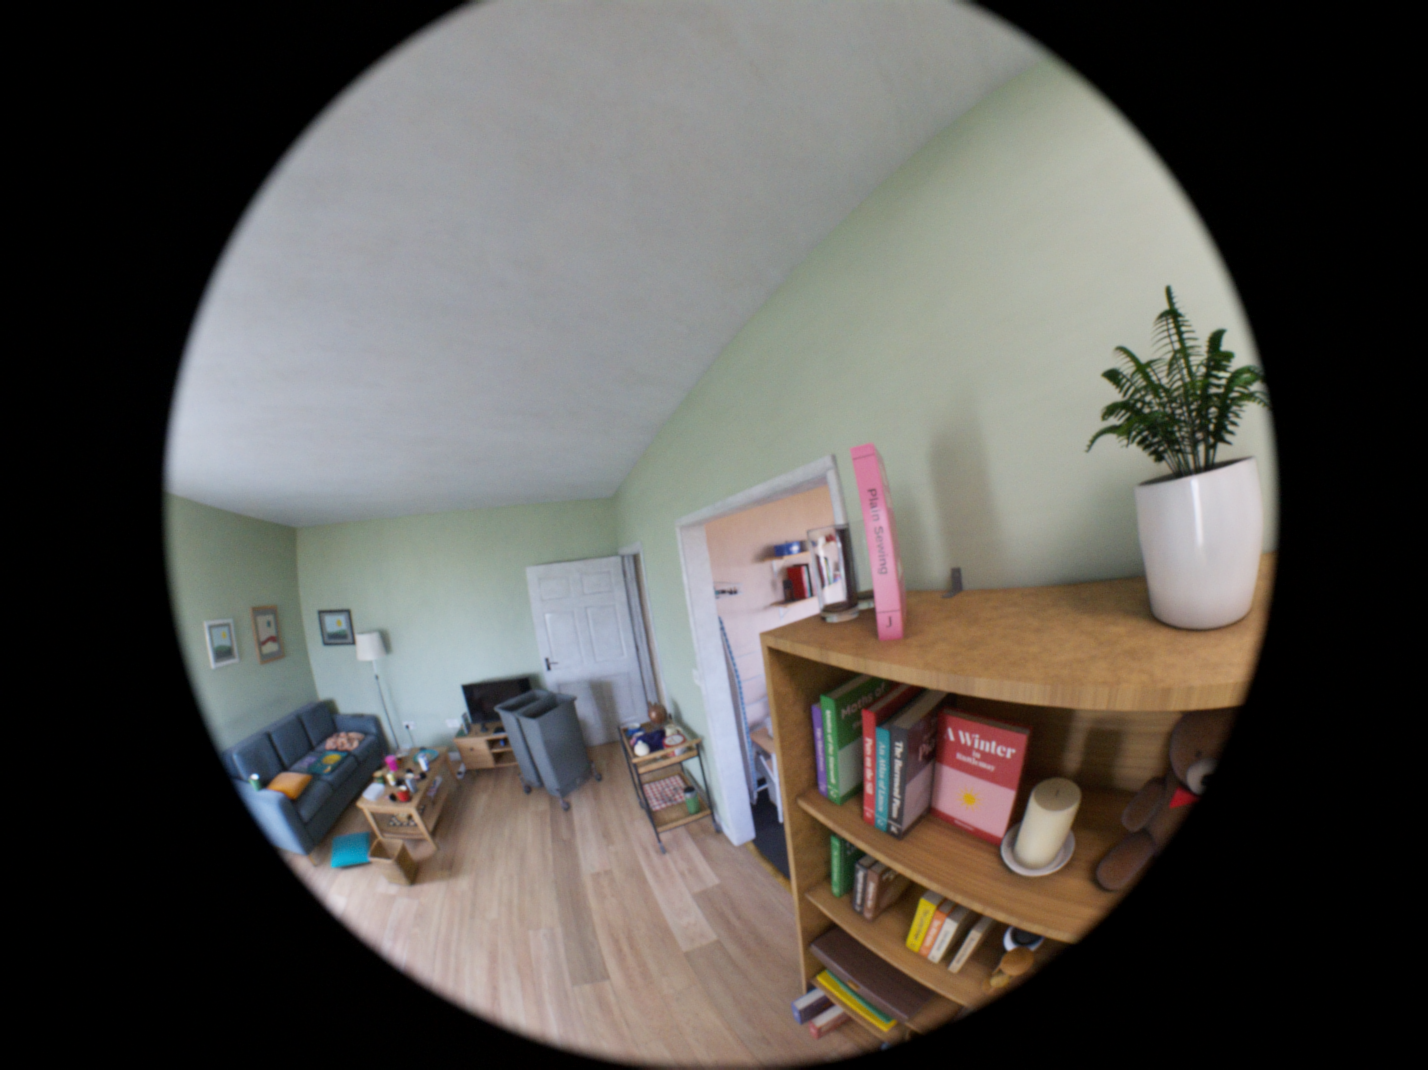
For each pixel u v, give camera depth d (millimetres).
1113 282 184
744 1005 360
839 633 431
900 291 522
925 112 273
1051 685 149
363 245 307
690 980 509
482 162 298
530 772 1946
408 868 691
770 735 1891
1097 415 263
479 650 2670
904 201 445
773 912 908
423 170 248
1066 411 306
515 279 616
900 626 351
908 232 465
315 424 728
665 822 1564
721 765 1546
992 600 374
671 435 1715
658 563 2133
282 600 1385
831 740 447
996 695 189
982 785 264
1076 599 255
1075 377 282
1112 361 225
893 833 313
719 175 467
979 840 235
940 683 239
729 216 580
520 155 319
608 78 227
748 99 300
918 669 262
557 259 602
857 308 624
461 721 2396
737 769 1580
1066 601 264
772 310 884
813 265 710
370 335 545
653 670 3451
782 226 619
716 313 941
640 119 319
